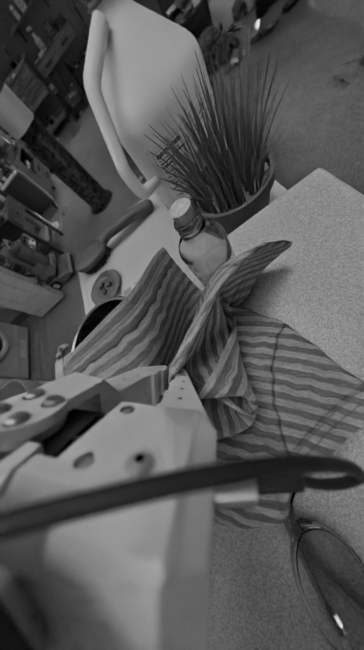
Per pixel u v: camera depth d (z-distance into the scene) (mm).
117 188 2165
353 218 169
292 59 1467
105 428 55
